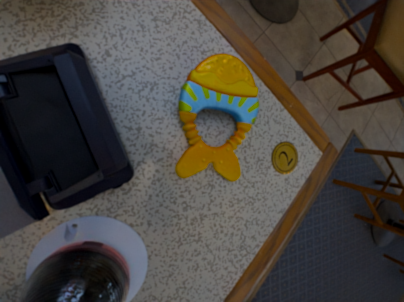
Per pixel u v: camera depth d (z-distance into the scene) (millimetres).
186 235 168
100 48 144
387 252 1503
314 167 221
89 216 141
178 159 166
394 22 728
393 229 1083
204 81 148
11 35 124
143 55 155
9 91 114
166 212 162
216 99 153
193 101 147
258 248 194
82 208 141
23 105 115
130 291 141
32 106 117
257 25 1054
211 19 175
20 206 109
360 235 1372
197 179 171
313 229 1205
